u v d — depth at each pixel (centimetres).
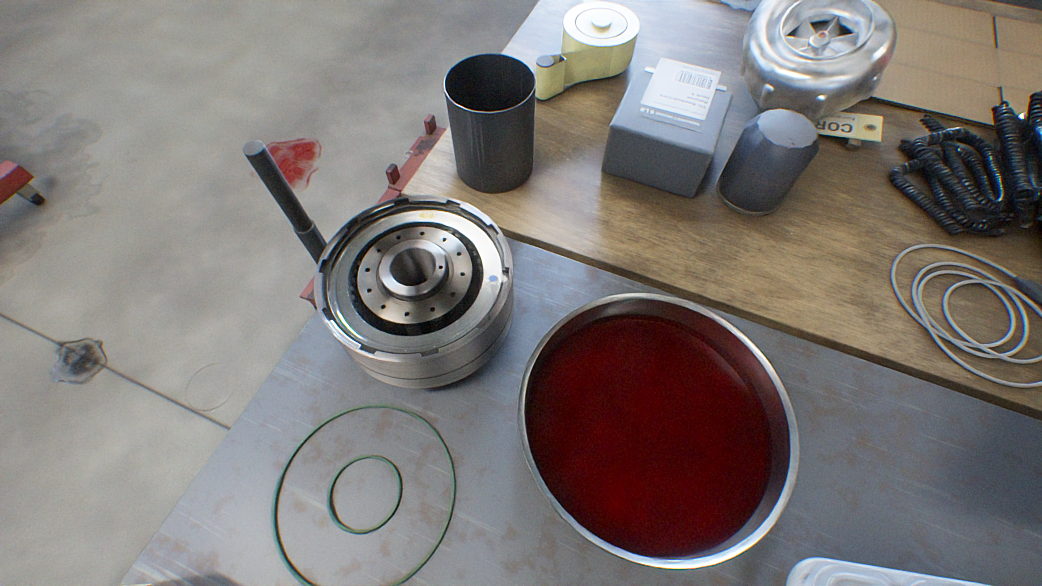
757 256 53.4
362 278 42.0
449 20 224.3
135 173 178.1
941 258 53.0
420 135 186.5
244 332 145.1
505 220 56.3
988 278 51.6
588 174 59.7
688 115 53.7
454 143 54.8
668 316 47.0
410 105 195.2
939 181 56.8
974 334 48.4
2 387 137.3
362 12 228.3
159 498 122.1
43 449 128.5
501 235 43.7
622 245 54.3
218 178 176.4
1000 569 38.3
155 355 141.7
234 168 178.8
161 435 130.0
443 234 44.3
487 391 46.0
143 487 123.4
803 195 57.7
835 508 40.6
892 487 41.4
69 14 230.1
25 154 183.6
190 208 169.5
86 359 141.1
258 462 43.0
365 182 174.7
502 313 41.0
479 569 38.6
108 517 120.0
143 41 218.7
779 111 50.5
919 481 41.6
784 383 46.1
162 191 173.5
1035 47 70.2
